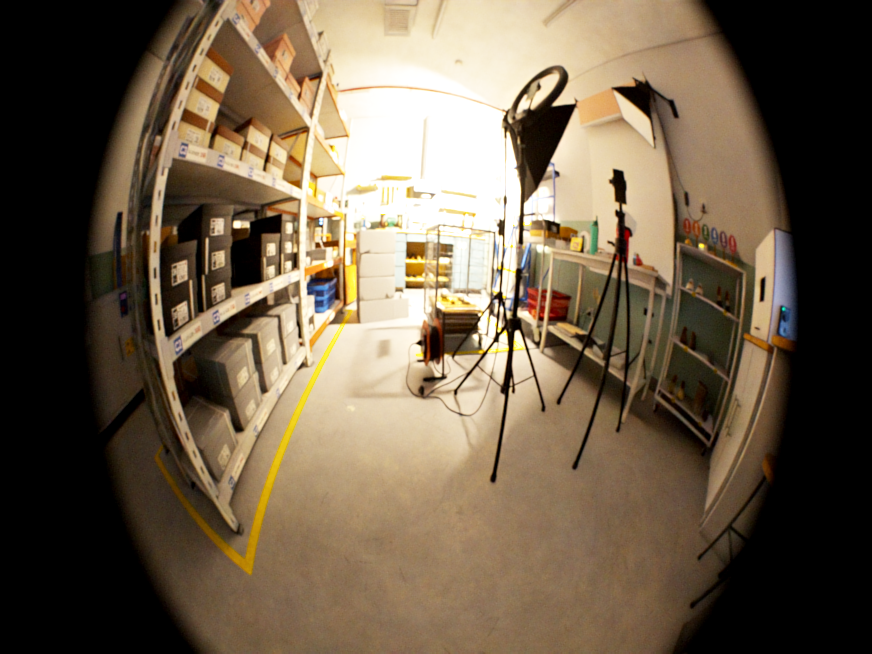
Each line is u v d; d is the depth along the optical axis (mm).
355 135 3201
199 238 249
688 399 468
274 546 268
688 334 583
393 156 3487
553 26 773
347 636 135
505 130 1176
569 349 1840
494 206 3467
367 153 3354
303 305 1207
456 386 1291
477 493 647
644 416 782
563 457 741
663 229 782
